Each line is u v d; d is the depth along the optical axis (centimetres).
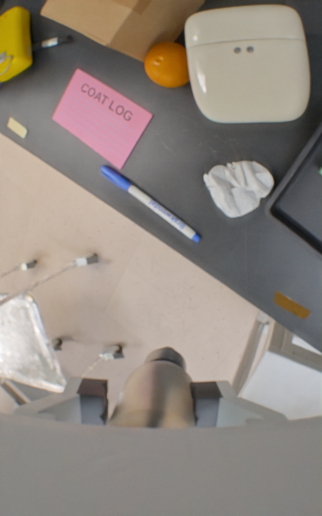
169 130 34.9
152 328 158.2
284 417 8.7
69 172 42.0
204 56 19.1
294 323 35.6
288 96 18.0
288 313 35.6
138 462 5.8
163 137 35.5
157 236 39.5
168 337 155.9
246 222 34.6
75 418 10.1
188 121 33.7
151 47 28.9
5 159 166.4
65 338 187.4
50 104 40.0
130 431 7.0
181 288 145.0
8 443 5.8
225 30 17.8
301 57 16.8
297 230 31.5
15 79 41.2
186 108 33.3
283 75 17.5
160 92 33.9
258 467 5.5
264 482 5.0
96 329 174.0
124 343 168.8
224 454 6.1
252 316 135.0
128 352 169.6
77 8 23.6
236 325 139.3
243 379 89.1
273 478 5.1
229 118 20.5
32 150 43.5
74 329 181.5
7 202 174.9
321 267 32.5
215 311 141.5
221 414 10.4
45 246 171.4
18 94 41.8
